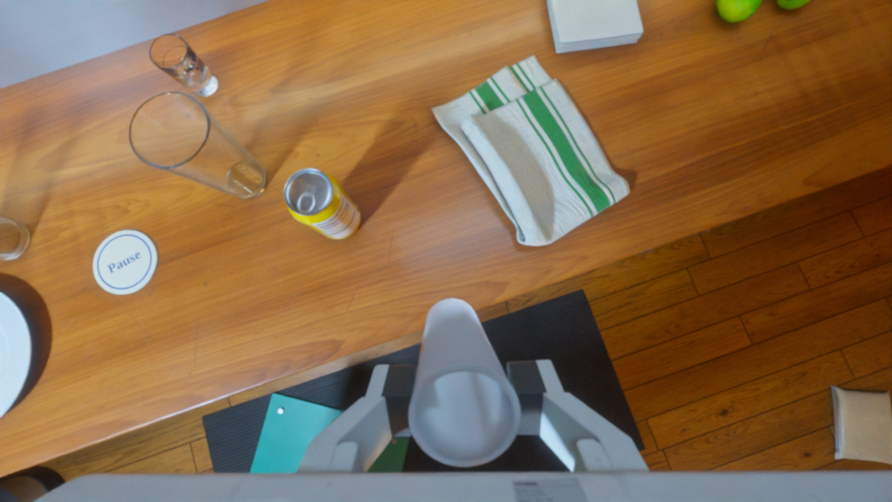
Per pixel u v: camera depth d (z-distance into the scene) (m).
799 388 1.191
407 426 0.109
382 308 0.470
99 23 0.491
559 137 0.488
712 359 1.213
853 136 0.486
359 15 0.532
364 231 0.486
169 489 0.072
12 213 0.503
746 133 0.491
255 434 1.214
